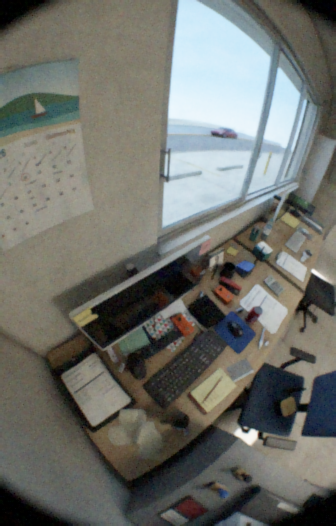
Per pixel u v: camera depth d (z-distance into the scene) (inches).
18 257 14.74
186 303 37.21
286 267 47.04
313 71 25.06
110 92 11.18
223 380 25.73
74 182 15.15
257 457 11.43
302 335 59.42
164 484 10.70
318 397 23.29
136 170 19.41
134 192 21.34
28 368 18.46
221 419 38.86
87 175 15.69
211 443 17.21
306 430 18.79
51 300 21.52
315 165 77.89
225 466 11.10
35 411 12.56
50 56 5.26
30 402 13.06
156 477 13.49
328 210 102.78
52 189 13.87
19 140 8.78
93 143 13.91
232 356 29.24
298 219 71.65
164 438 18.29
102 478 10.22
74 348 27.56
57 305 22.88
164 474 13.71
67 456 9.98
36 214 14.02
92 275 24.88
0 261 13.13
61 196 15.02
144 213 24.82
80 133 12.33
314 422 18.59
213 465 11.39
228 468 10.81
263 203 59.77
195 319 34.07
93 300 16.42
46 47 4.33
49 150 11.36
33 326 21.13
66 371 24.00
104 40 6.57
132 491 10.49
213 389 24.39
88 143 13.57
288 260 49.38
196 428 19.73
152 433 18.70
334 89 45.03
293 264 48.27
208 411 21.74
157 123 16.73
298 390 28.23
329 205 100.39
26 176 11.18
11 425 7.03
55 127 10.36
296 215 72.55
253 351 29.85
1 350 14.32
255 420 26.47
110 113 12.80
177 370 26.73
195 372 26.48
